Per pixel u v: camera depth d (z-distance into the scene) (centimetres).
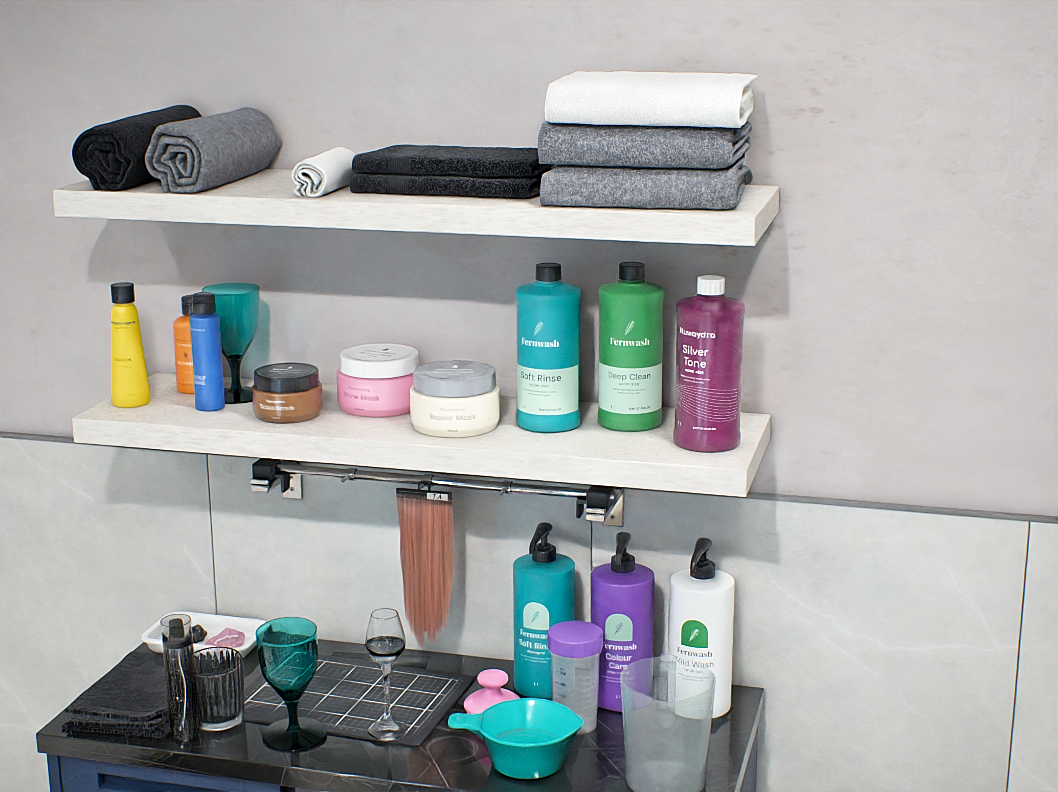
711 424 206.7
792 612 230.5
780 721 235.5
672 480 204.3
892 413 220.2
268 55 229.6
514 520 237.9
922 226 212.5
